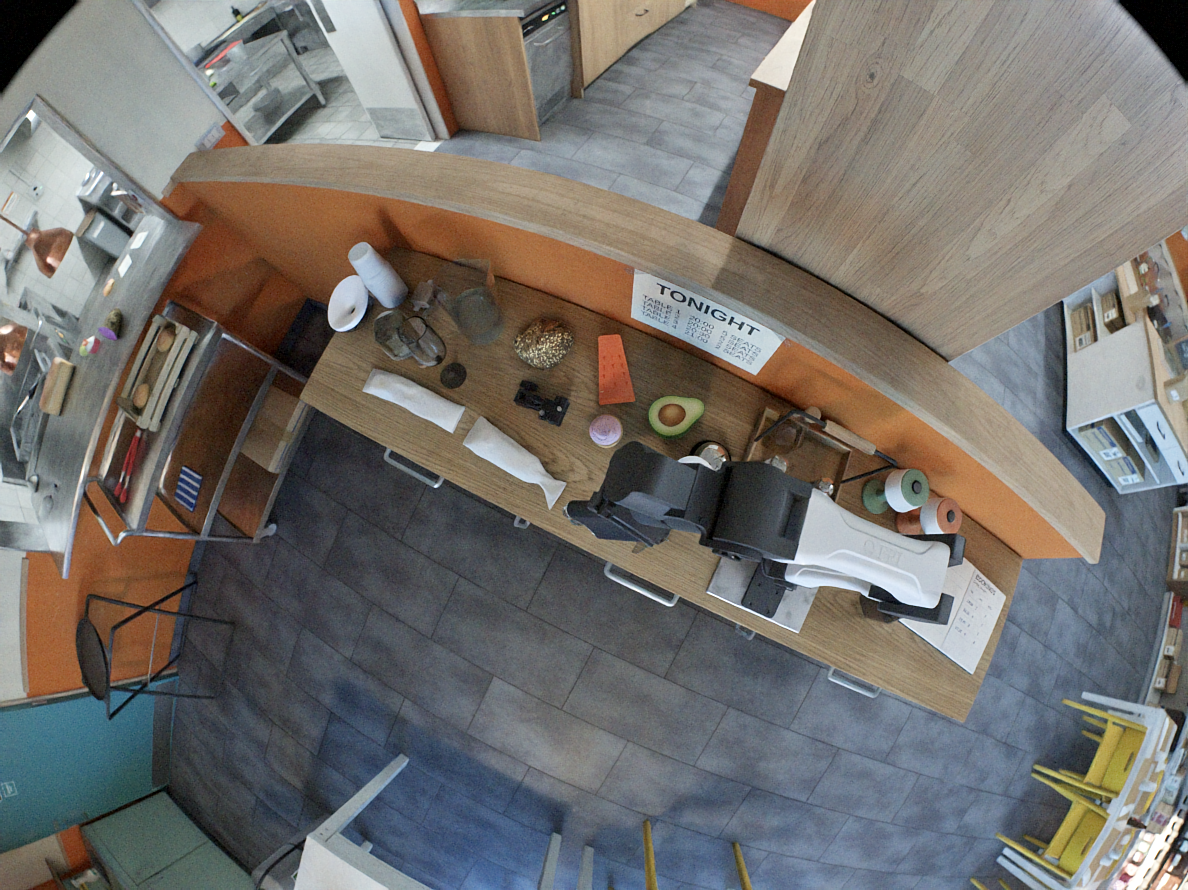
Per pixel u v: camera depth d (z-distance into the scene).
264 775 1.651
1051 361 1.757
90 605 1.059
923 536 0.400
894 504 0.713
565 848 1.597
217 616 1.744
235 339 1.104
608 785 1.627
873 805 1.561
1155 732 0.773
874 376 0.599
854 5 0.169
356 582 1.742
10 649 0.549
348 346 0.895
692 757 1.631
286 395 1.590
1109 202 0.152
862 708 1.622
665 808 1.608
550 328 0.840
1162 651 1.365
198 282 1.160
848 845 1.541
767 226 0.573
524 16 1.102
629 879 1.569
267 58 1.330
